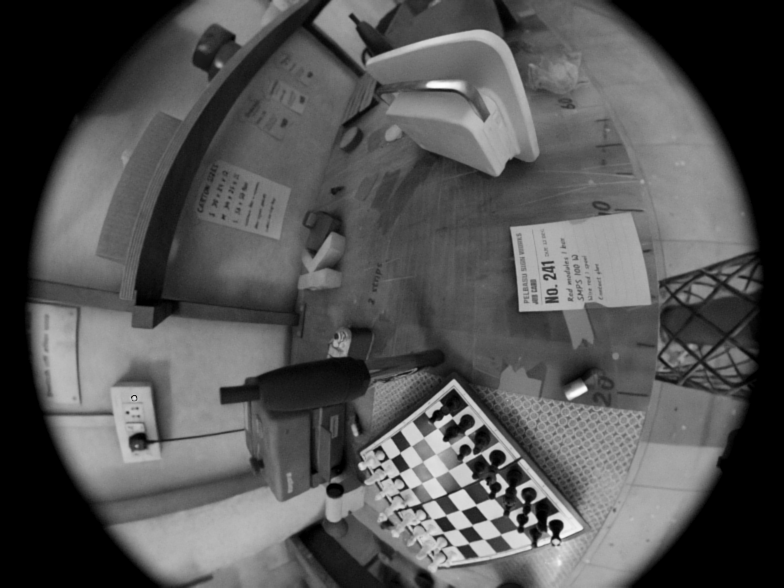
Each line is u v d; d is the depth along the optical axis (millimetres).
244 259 434
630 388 119
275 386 89
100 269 174
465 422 187
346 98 619
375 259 361
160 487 211
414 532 193
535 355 188
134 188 127
